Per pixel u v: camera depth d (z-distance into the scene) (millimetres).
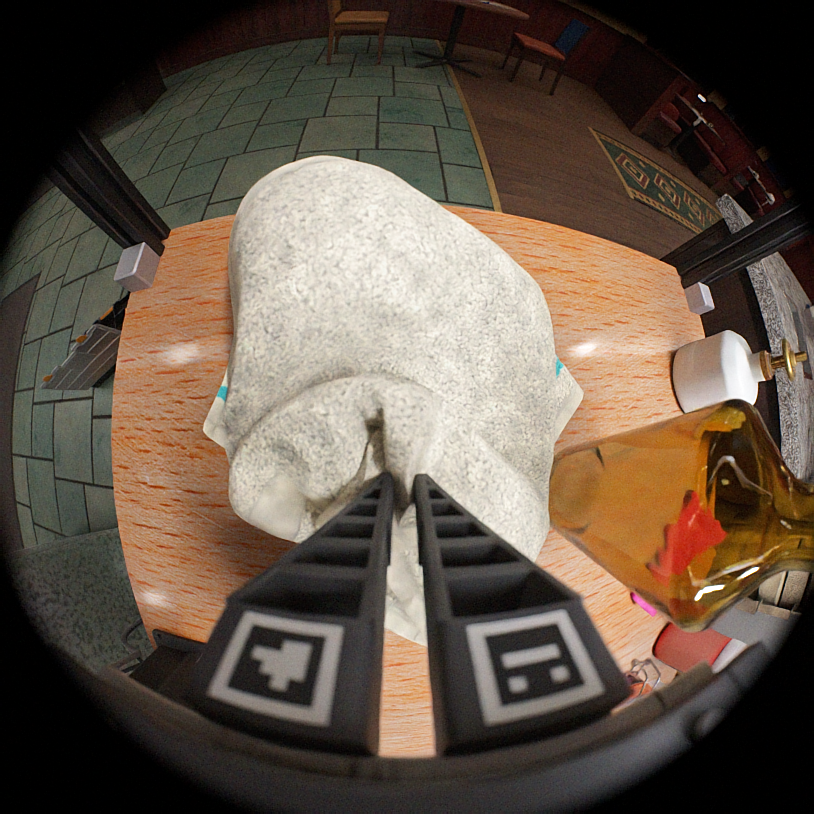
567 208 1282
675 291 238
